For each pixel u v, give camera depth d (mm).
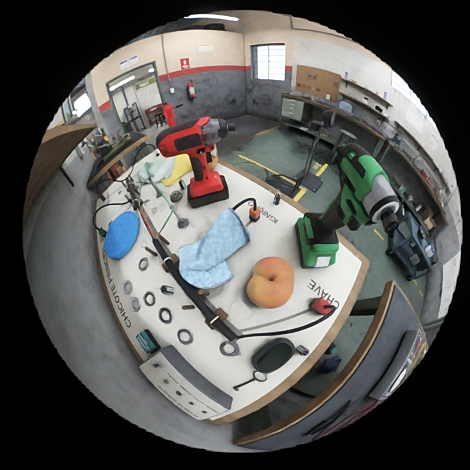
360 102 938
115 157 478
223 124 206
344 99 1223
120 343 161
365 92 740
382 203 82
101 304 198
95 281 229
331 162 1773
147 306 234
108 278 259
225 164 454
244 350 195
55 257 90
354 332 698
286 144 2047
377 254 1021
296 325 213
